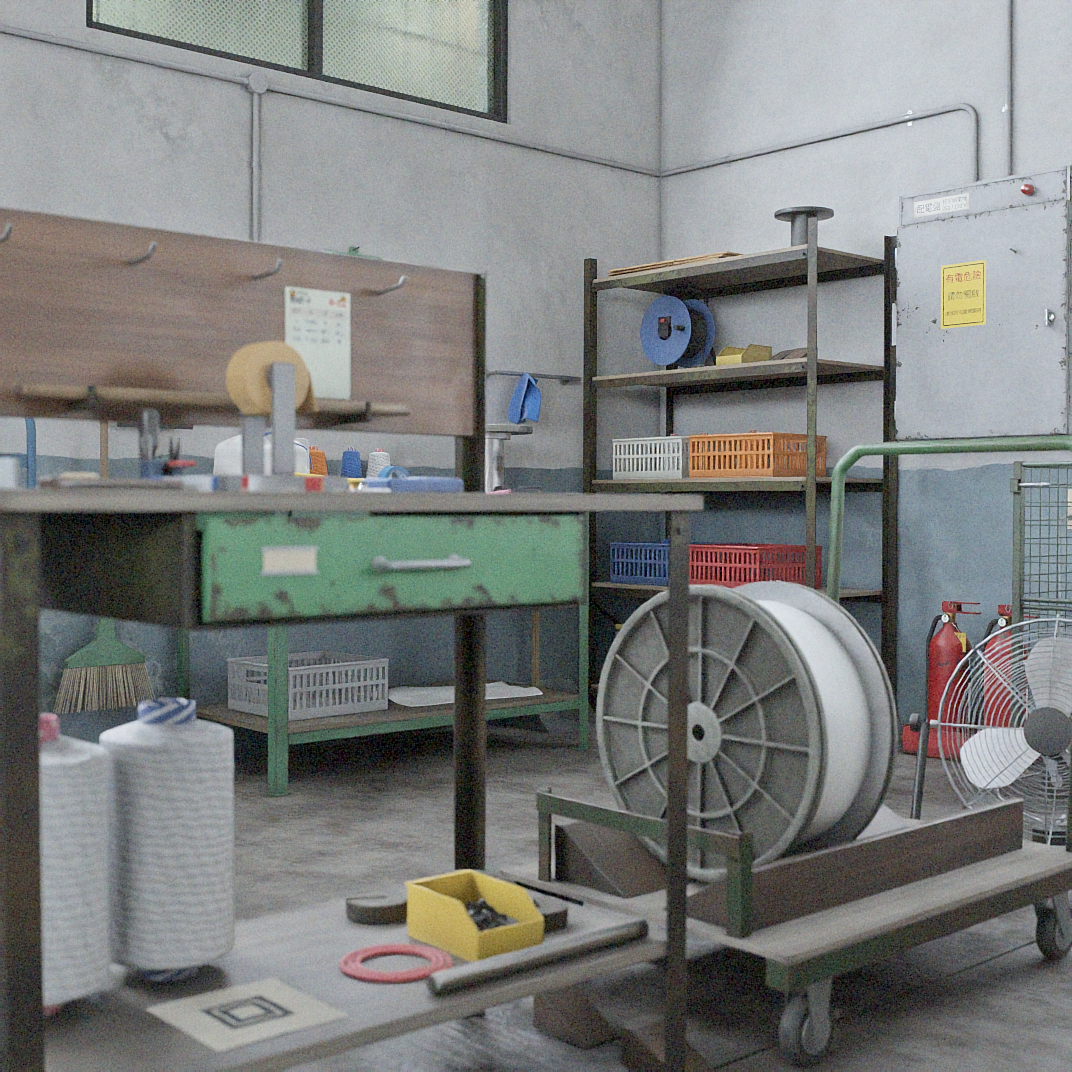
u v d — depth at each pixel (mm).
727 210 5352
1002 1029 2120
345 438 4645
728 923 1973
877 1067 1978
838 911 2094
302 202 4517
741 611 2151
